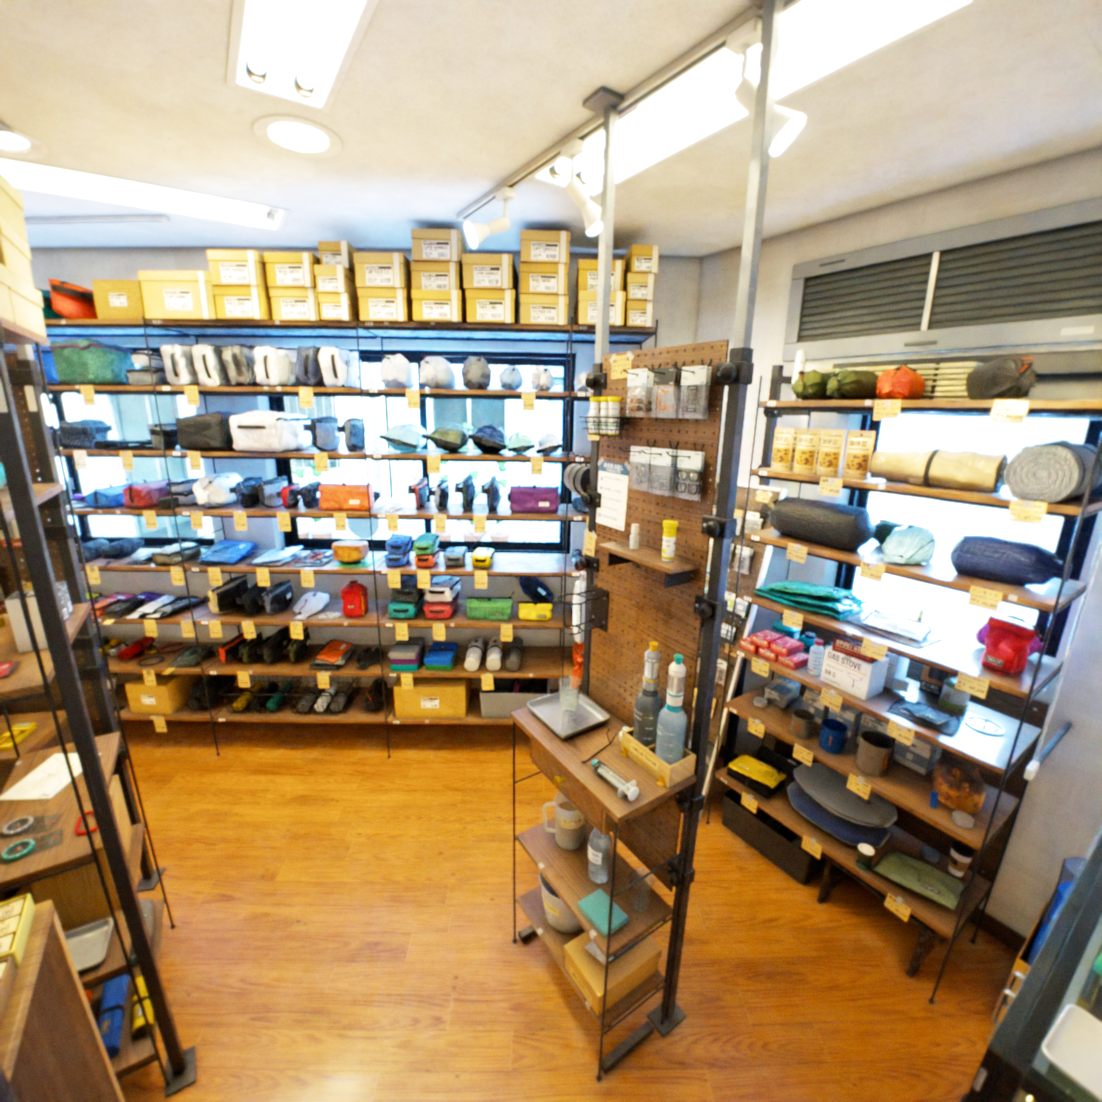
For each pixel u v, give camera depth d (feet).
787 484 7.265
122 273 7.807
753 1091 4.383
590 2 3.011
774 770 6.982
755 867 6.709
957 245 5.212
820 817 6.170
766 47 2.892
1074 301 4.577
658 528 4.150
